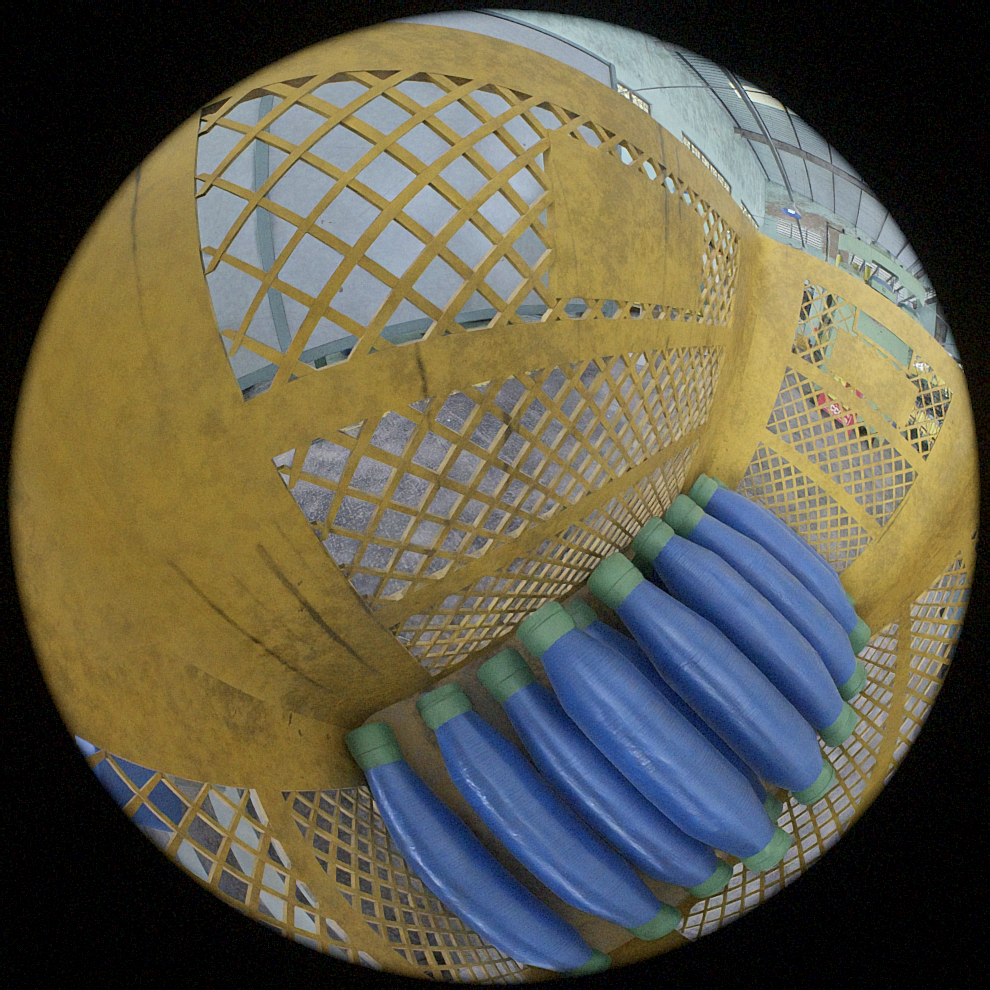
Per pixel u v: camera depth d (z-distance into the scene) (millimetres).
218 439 74
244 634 116
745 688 149
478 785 161
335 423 100
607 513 284
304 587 128
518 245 891
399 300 89
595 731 169
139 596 63
